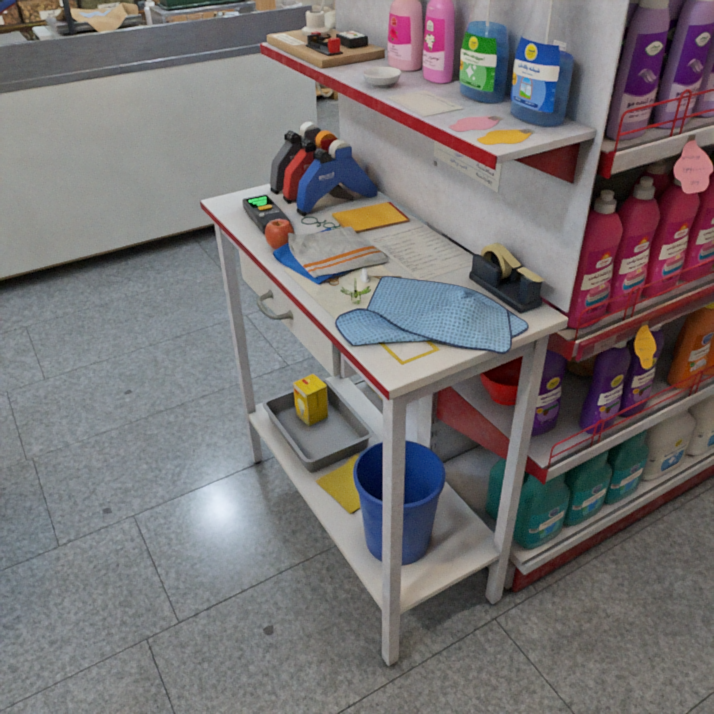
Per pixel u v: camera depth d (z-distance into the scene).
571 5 1.033
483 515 1.855
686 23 1.078
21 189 2.863
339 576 1.873
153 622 1.772
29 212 2.926
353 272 1.398
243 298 3.018
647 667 1.654
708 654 1.678
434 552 1.666
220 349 2.718
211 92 3.063
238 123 3.202
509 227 1.322
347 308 1.291
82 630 1.758
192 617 1.782
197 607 1.804
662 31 1.043
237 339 1.911
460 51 1.281
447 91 1.236
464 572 1.619
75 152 2.898
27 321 2.901
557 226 1.209
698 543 1.939
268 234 1.456
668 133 1.159
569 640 1.713
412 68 1.338
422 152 1.492
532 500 1.678
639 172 1.793
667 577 1.853
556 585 1.839
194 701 1.607
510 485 1.518
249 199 1.628
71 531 2.011
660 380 1.766
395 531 1.360
